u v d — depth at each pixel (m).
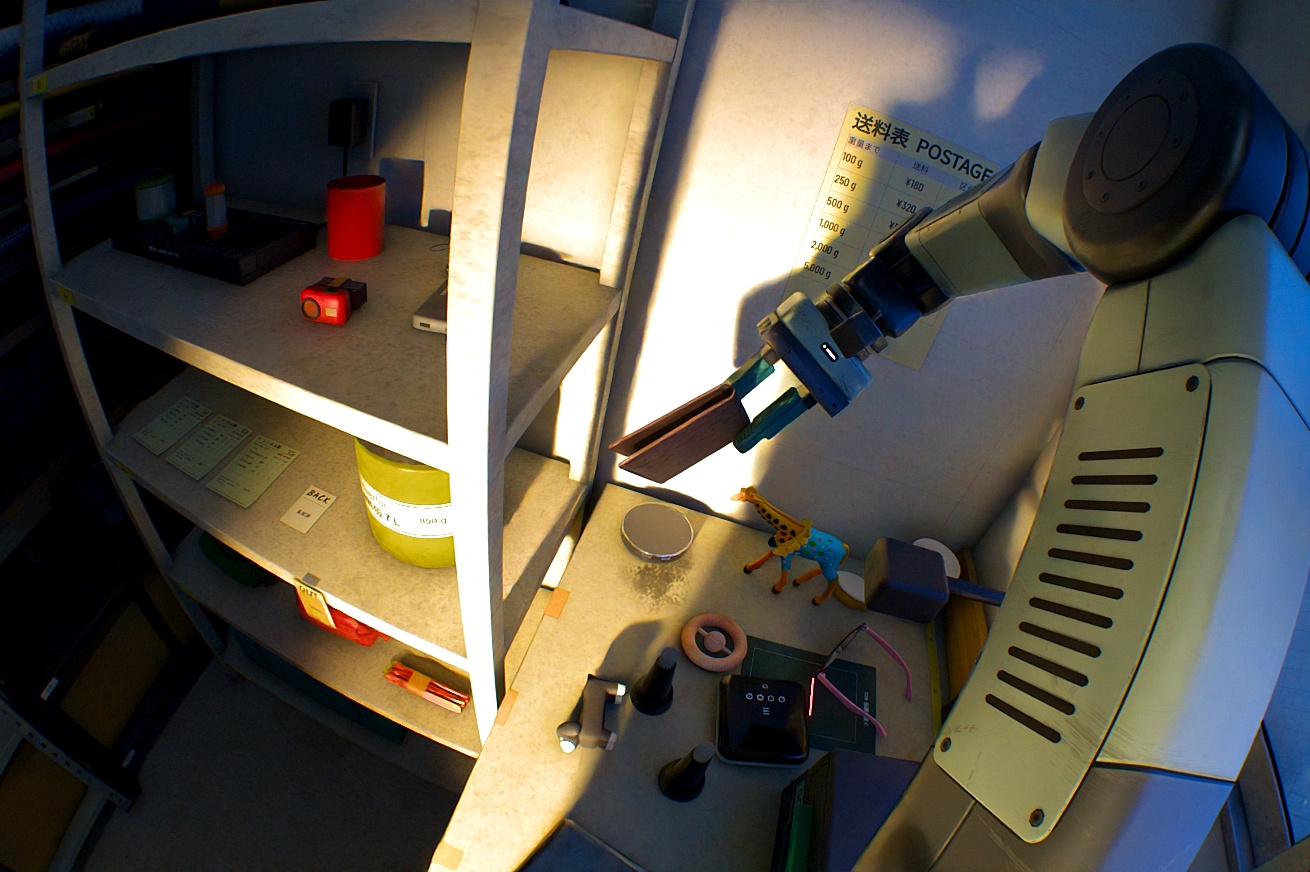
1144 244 0.118
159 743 0.915
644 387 0.846
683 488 0.940
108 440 0.667
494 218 0.308
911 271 0.424
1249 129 0.079
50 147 0.410
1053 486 0.139
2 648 0.513
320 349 0.479
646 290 0.758
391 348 0.506
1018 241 0.264
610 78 0.602
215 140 0.719
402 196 0.739
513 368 0.524
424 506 0.640
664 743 0.612
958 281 0.361
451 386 0.386
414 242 0.712
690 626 0.731
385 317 0.547
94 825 0.628
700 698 0.671
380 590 0.664
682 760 0.540
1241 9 0.301
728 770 0.598
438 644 0.631
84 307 0.458
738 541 0.906
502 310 0.360
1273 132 0.078
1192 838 0.074
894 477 0.842
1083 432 0.134
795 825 0.462
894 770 0.486
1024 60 0.477
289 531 0.685
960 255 0.332
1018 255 0.274
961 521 0.861
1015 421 0.741
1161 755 0.074
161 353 0.883
